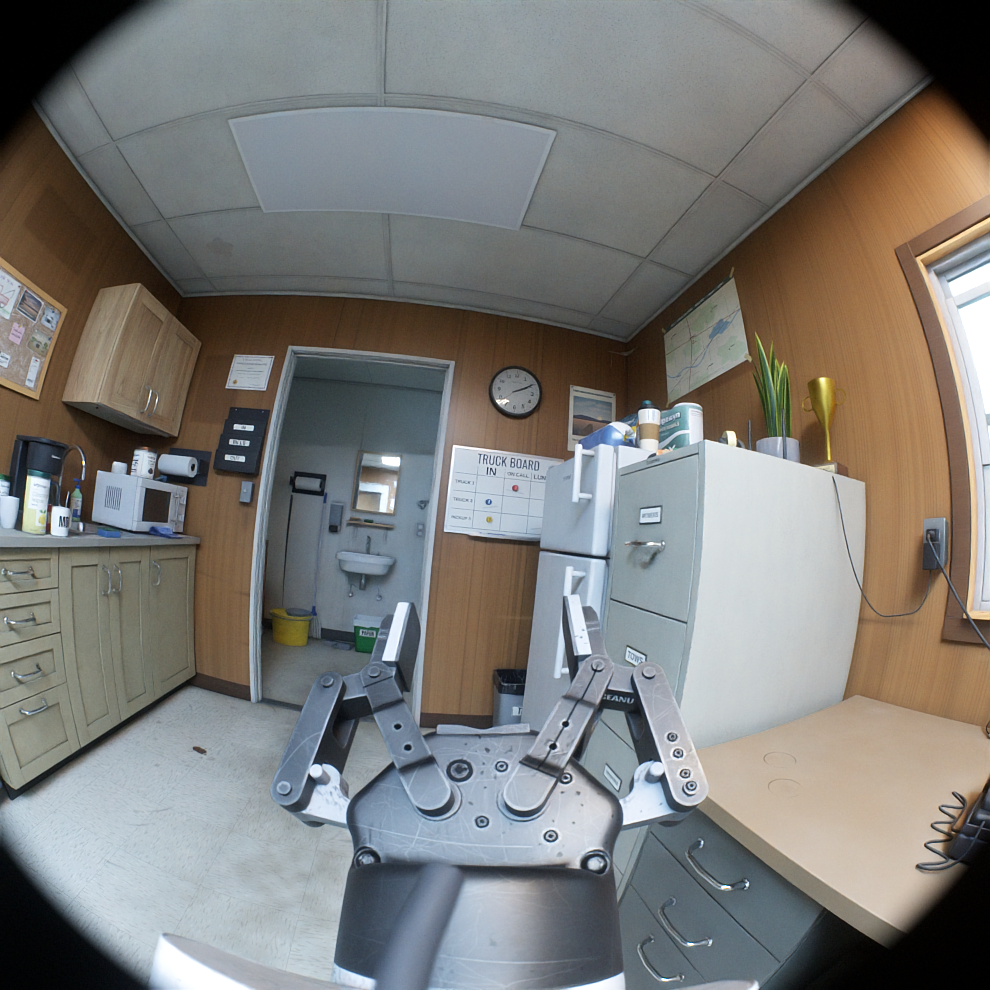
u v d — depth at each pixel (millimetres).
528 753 104
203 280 1847
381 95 839
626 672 138
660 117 838
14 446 757
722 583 665
